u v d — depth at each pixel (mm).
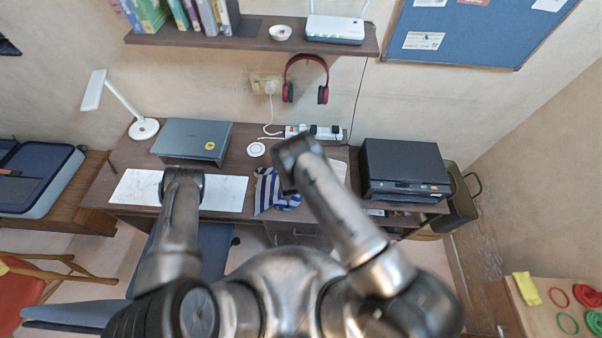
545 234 970
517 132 1135
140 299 299
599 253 782
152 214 1048
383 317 281
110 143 1506
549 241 951
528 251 1039
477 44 801
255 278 462
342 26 679
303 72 962
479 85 957
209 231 1195
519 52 813
